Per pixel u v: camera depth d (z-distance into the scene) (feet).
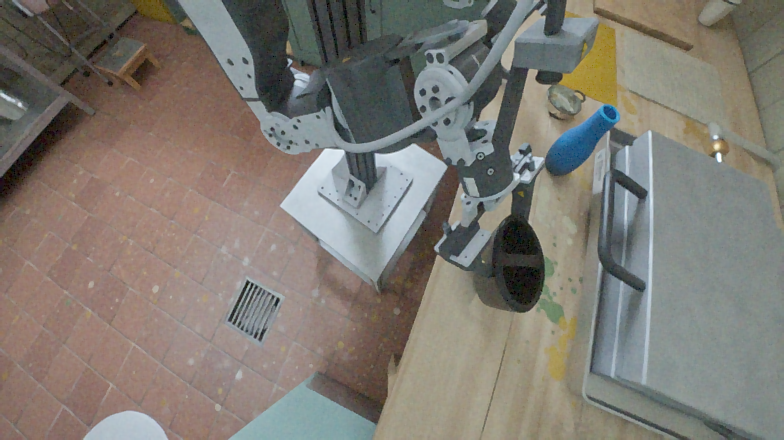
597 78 1.688
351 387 3.428
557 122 1.552
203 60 5.427
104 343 3.515
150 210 4.232
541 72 0.454
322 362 3.525
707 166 1.087
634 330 0.908
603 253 0.928
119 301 3.722
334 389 3.066
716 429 0.865
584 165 1.453
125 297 3.751
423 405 1.066
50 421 3.150
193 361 3.479
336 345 3.603
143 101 5.057
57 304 3.688
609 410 0.908
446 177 4.445
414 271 3.945
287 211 2.568
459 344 1.146
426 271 3.945
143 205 4.262
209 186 4.380
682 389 0.786
